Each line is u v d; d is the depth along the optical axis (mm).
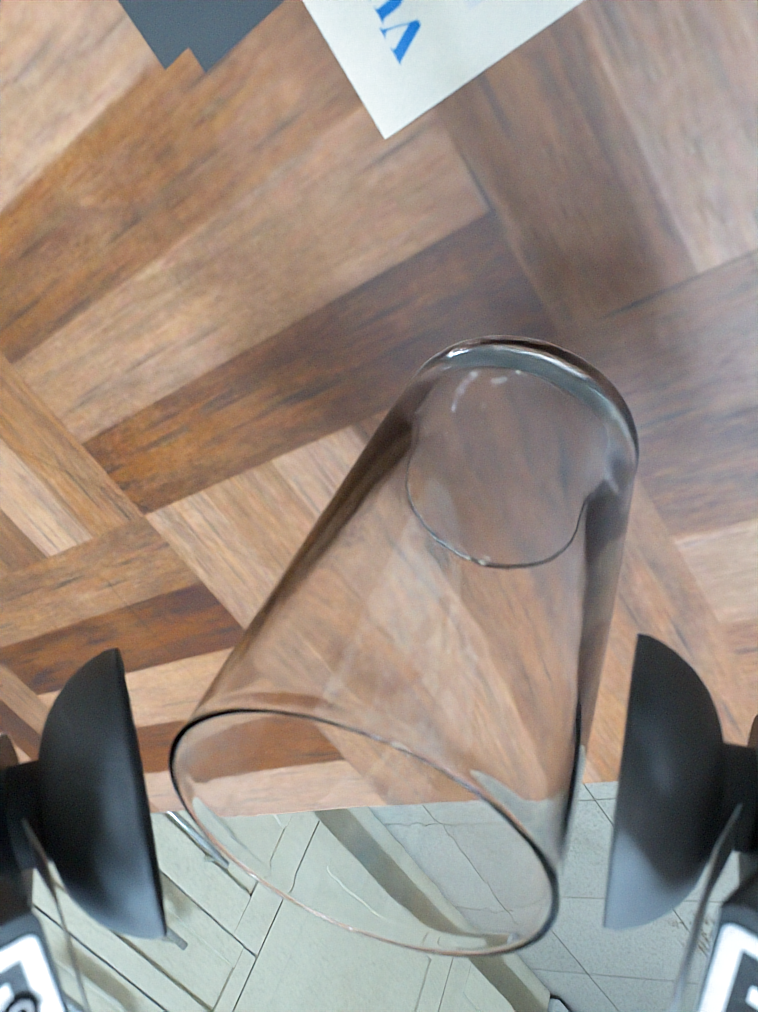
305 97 163
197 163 181
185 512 258
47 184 198
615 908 99
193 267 199
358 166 169
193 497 253
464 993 1727
